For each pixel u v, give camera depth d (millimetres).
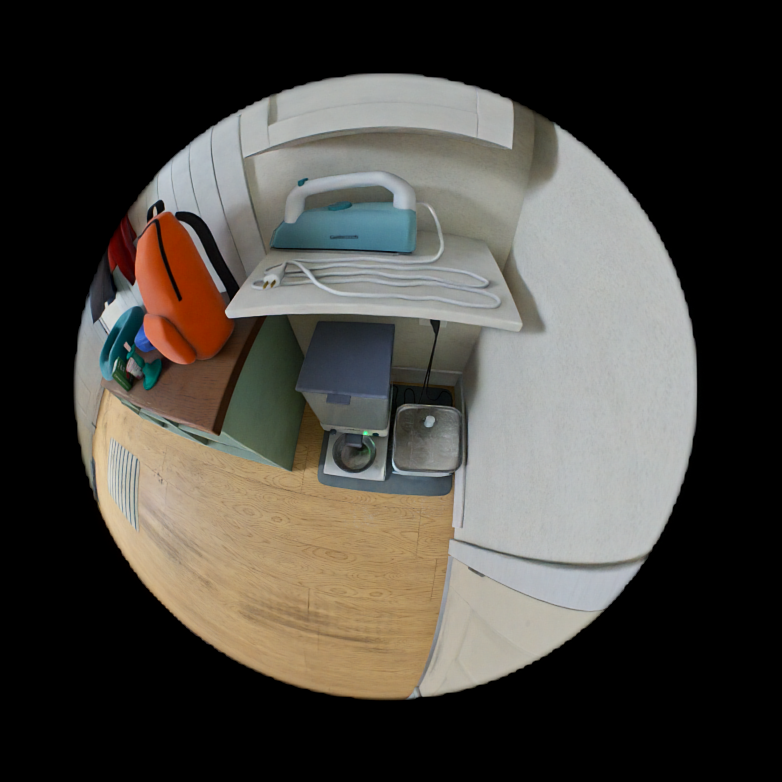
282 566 572
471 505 561
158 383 395
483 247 381
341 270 325
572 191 140
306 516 677
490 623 225
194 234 348
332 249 350
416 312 287
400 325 676
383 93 82
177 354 325
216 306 361
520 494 330
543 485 268
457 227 389
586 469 182
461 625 326
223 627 311
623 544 73
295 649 348
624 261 104
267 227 398
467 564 431
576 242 183
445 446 692
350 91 73
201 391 384
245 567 544
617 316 140
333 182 257
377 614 493
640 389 110
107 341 386
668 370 67
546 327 303
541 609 134
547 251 263
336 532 654
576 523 167
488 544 392
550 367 294
